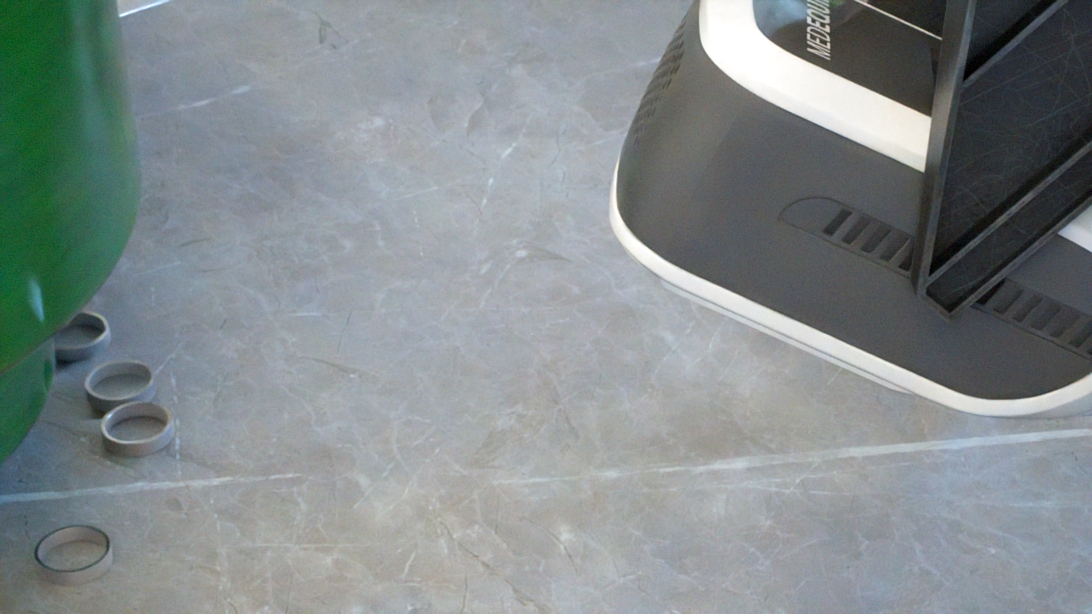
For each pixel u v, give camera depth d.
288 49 1.086
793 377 0.894
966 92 0.500
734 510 0.839
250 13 1.111
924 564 0.815
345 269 0.955
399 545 0.830
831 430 0.870
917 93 0.528
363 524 0.839
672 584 0.811
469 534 0.833
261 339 0.922
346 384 0.899
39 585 0.821
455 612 0.804
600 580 0.814
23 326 0.747
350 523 0.840
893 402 0.881
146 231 0.980
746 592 0.807
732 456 0.861
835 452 0.861
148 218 0.987
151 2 1.118
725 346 0.910
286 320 0.931
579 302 0.934
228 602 0.811
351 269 0.955
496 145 1.020
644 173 0.529
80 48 0.746
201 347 0.919
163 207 0.992
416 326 0.925
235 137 1.031
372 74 1.067
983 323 0.528
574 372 0.900
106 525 0.843
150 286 0.951
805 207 0.521
